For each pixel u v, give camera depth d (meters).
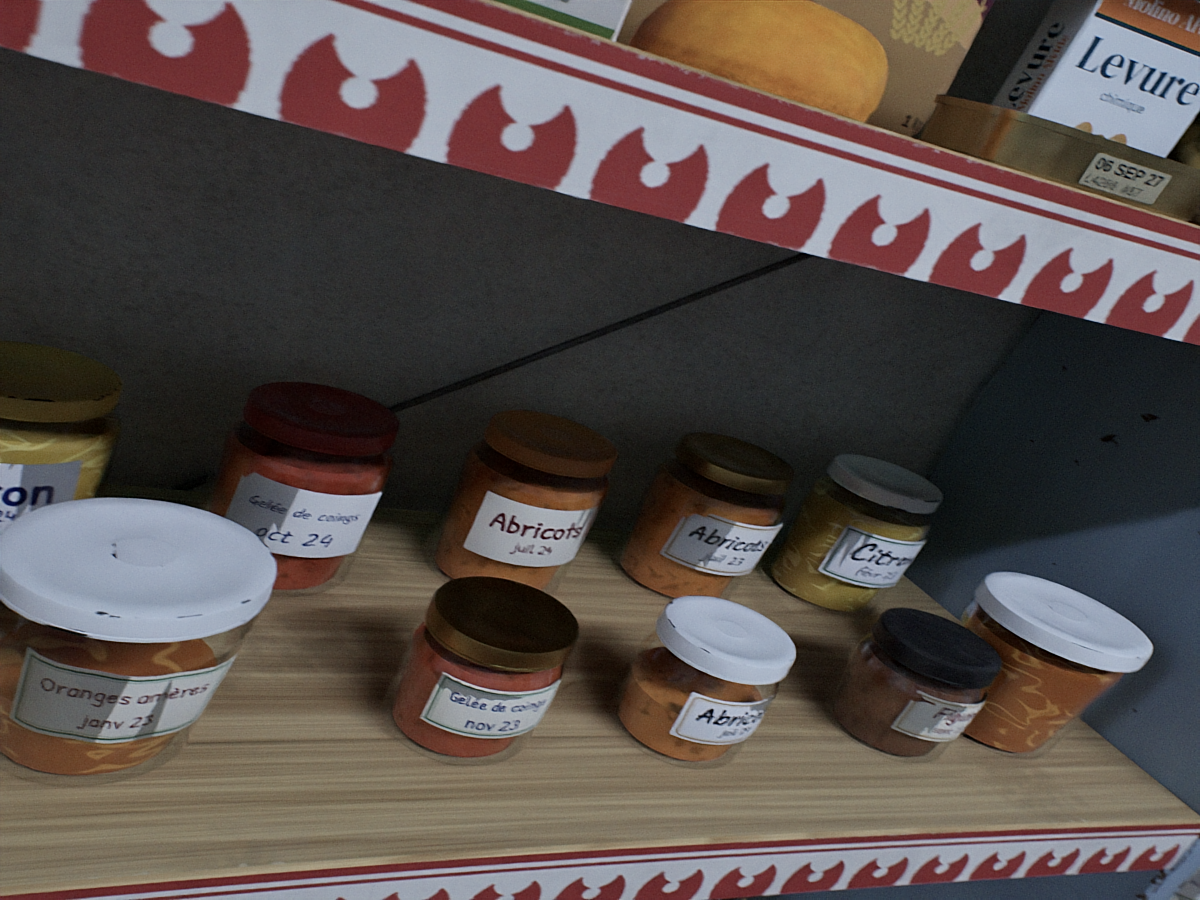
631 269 0.622
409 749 0.439
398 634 0.515
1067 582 0.675
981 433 0.752
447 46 0.235
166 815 0.372
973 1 0.459
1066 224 0.321
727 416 0.708
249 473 0.486
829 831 0.472
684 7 0.304
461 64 0.238
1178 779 0.600
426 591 0.561
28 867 0.339
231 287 0.550
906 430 0.771
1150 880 0.605
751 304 0.664
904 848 0.496
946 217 0.305
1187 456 0.626
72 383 0.452
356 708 0.454
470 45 0.236
